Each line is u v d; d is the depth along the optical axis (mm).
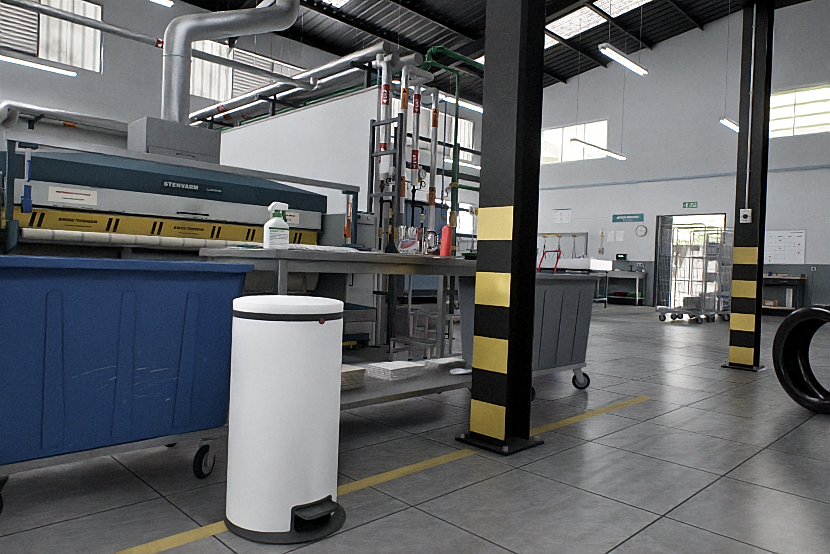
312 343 1733
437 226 8257
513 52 2616
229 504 1773
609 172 16271
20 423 1714
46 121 10172
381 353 5395
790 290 12818
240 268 2127
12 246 3400
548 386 4133
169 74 4839
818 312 3579
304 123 6787
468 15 13424
